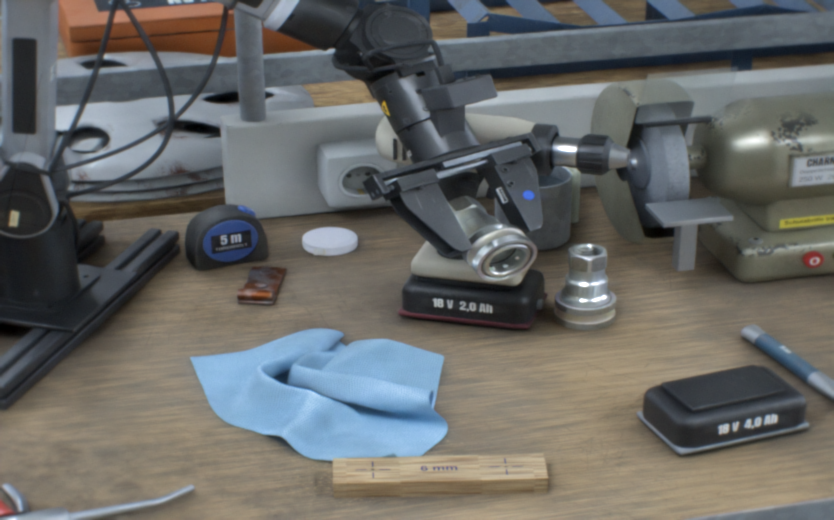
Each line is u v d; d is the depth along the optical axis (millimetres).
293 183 2064
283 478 1620
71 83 2029
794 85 2137
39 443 1670
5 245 1801
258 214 2075
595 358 1802
